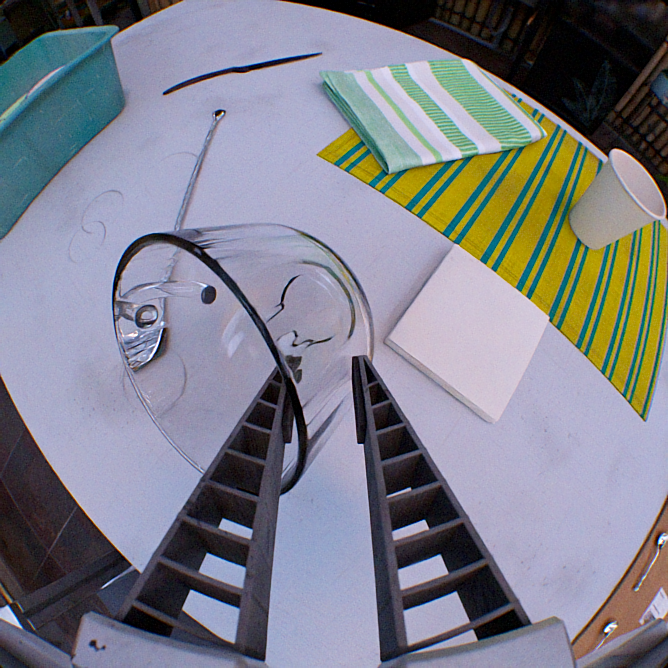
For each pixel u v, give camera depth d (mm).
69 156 270
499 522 197
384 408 85
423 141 273
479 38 1611
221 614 171
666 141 1204
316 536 193
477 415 219
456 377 213
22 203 245
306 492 201
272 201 260
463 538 51
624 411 222
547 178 286
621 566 179
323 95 305
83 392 210
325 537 193
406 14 1477
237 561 56
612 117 1438
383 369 226
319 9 392
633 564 176
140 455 201
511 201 271
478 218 262
